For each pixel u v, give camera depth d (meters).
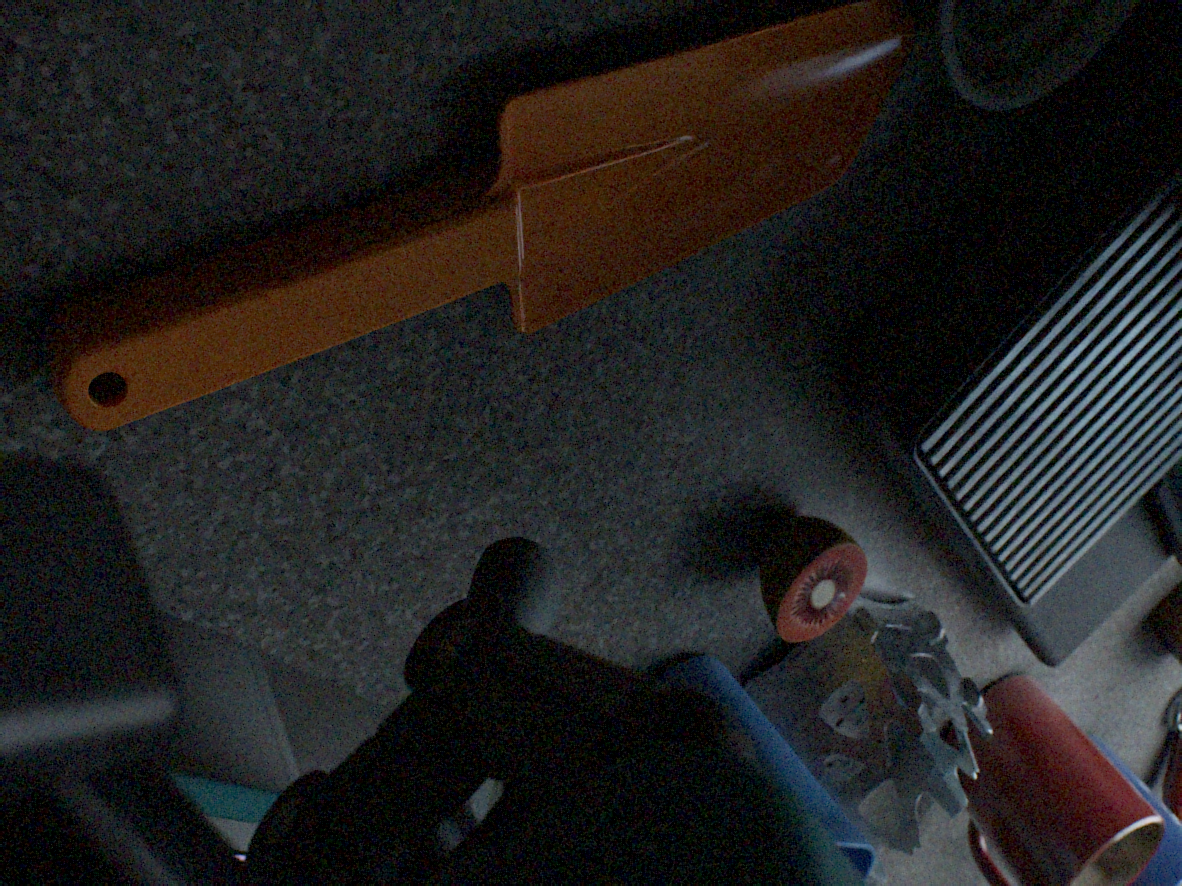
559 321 0.380
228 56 0.283
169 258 0.303
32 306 0.293
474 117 0.324
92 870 0.073
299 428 0.351
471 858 0.108
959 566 0.612
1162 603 0.764
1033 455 0.483
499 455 0.400
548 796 0.126
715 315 0.416
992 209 0.439
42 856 0.072
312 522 0.374
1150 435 0.523
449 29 0.307
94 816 0.072
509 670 0.136
